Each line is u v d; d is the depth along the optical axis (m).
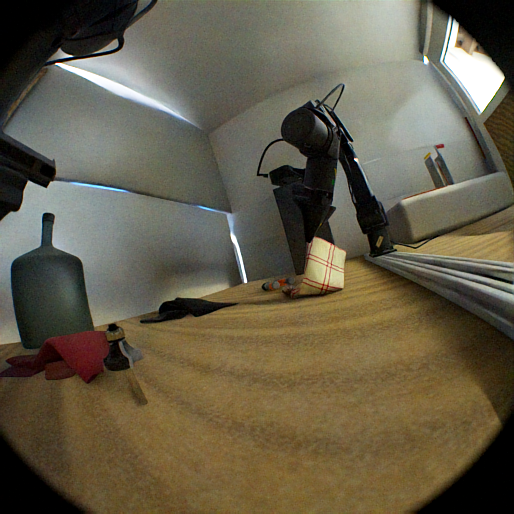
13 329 0.115
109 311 0.409
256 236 1.108
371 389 0.051
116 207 0.506
